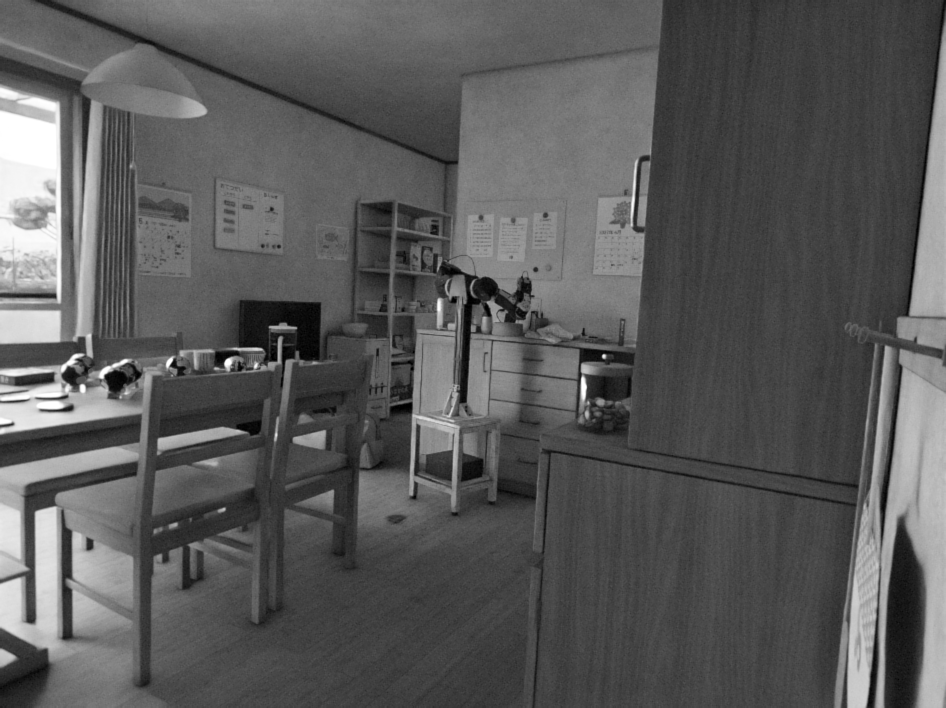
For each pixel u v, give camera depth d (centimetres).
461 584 245.3
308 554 265.3
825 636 83.0
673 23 88.0
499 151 400.6
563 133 379.0
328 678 181.6
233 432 281.2
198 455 181.0
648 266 91.6
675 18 87.9
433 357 381.7
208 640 197.6
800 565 84.0
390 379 563.0
